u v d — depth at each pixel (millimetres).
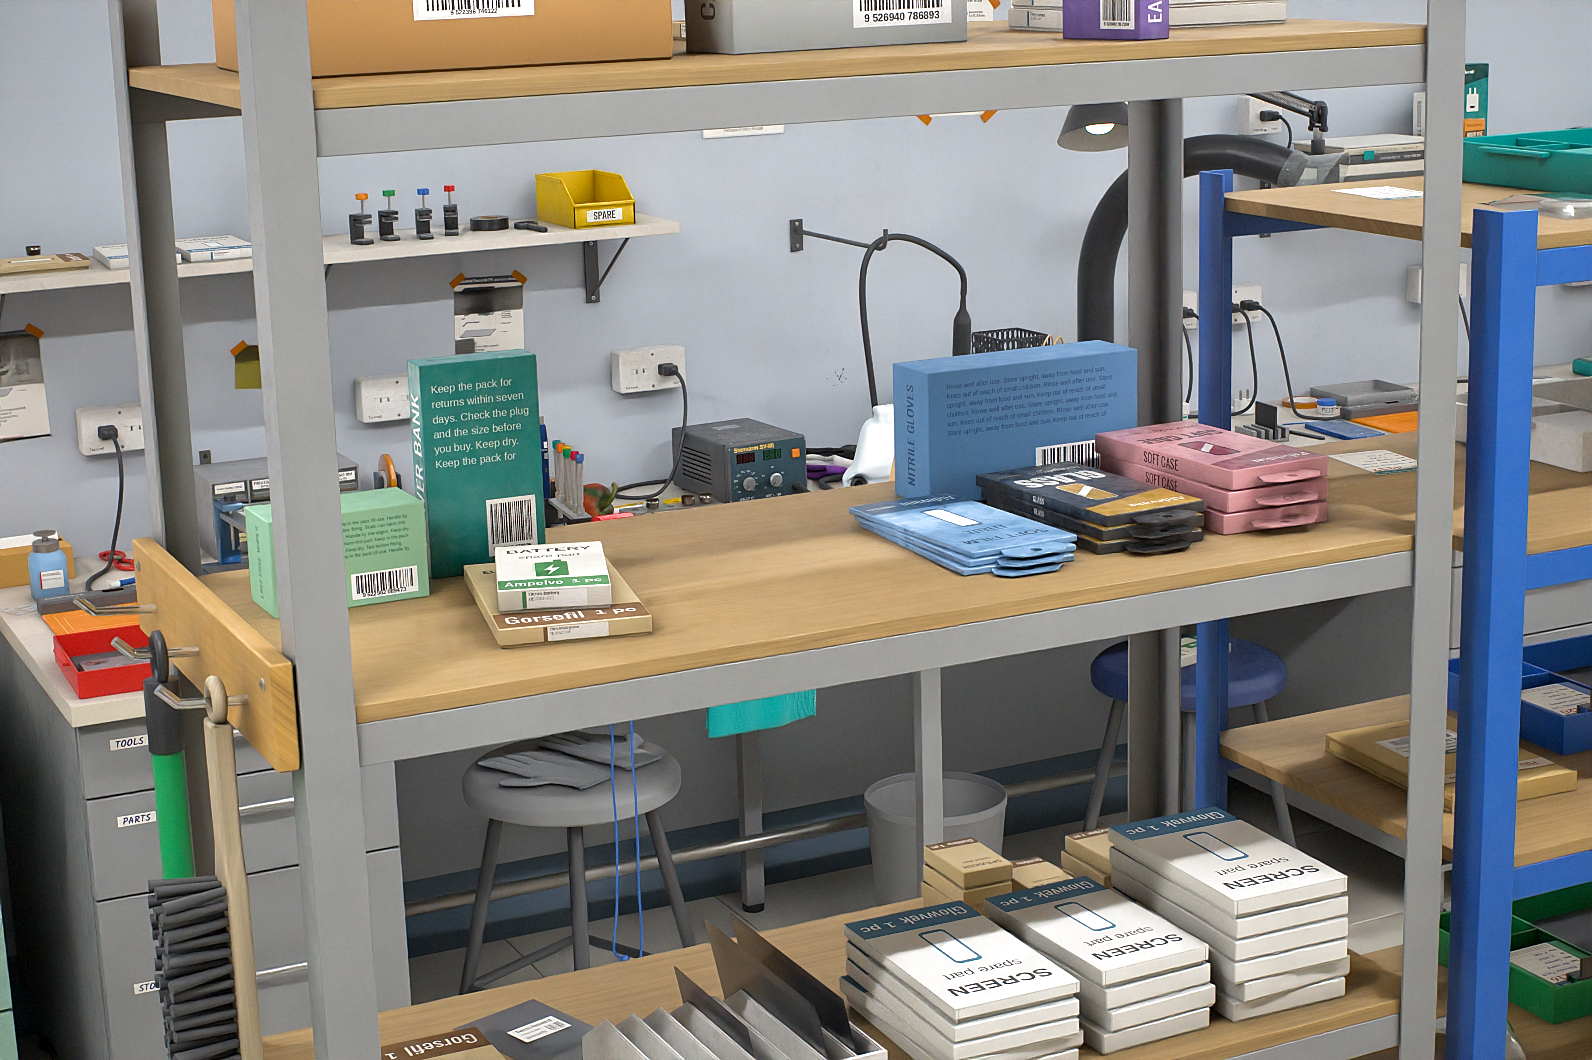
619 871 4403
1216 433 2126
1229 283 2326
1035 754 4965
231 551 3951
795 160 4496
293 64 1519
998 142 4668
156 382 1915
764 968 1905
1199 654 2388
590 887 4595
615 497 4377
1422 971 2058
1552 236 1975
